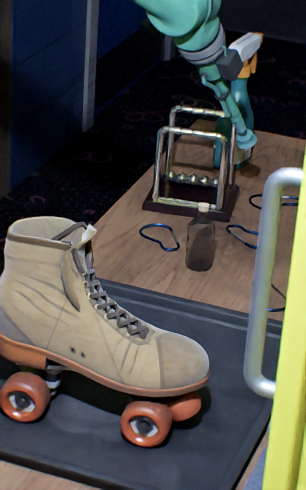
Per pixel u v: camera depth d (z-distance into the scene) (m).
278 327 1.742
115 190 4.181
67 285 1.466
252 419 1.577
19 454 1.457
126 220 2.038
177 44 1.829
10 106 3.980
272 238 0.835
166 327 1.753
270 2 6.103
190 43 1.816
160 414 1.488
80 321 1.479
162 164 2.236
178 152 2.286
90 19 4.394
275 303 1.838
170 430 1.546
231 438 1.540
